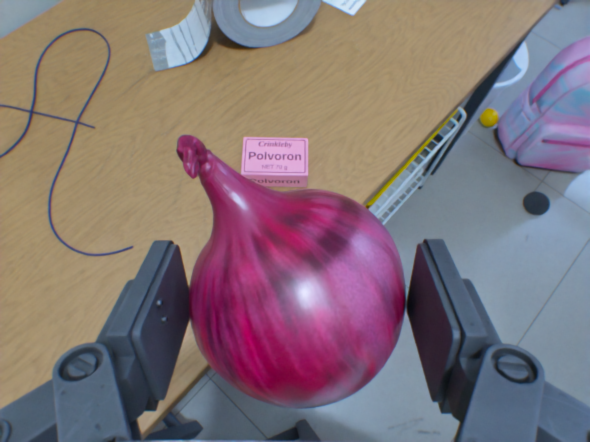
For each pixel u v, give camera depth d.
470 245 1.330
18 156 0.513
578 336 1.224
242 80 0.564
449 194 1.400
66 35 0.591
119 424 0.081
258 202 0.127
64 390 0.087
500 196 1.400
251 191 0.128
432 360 0.112
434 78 0.570
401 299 0.130
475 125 1.511
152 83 0.560
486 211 1.377
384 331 0.122
